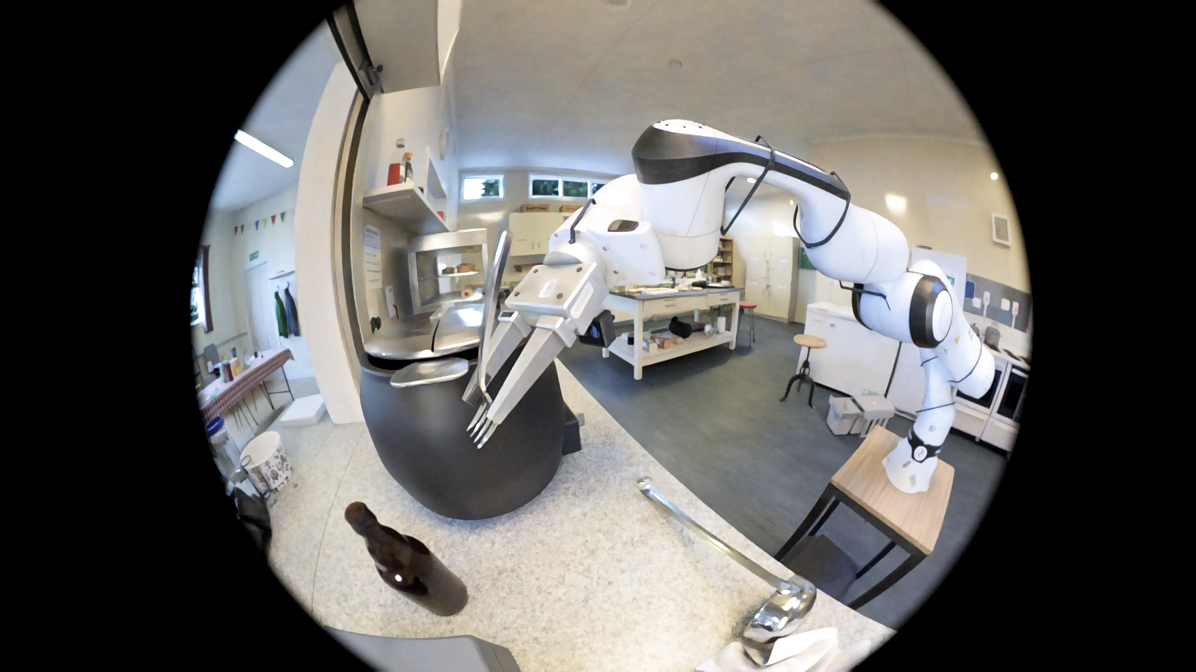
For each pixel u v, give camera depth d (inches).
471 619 4.49
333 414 14.46
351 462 11.22
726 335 129.53
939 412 7.97
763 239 192.15
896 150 43.06
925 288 6.01
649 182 8.74
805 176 7.01
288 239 59.32
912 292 6.94
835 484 14.76
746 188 188.97
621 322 191.80
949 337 6.60
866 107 36.96
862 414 48.34
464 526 9.75
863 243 7.67
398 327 9.99
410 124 27.63
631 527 10.87
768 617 3.32
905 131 33.01
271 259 52.49
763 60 39.91
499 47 38.57
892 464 12.15
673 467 56.13
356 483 9.62
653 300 98.45
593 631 5.02
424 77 12.67
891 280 8.55
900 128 33.82
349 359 15.68
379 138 17.83
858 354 67.19
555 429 12.75
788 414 70.55
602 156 141.39
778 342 141.79
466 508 8.99
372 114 11.67
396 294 31.69
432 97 35.61
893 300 8.37
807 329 87.74
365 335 17.00
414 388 7.89
